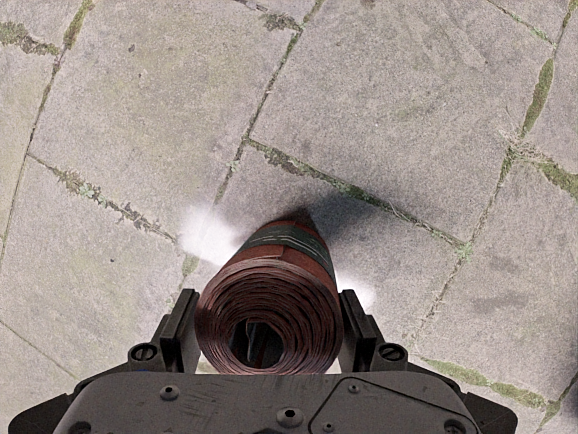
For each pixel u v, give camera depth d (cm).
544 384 21.7
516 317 21.2
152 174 22.0
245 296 12.7
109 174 22.2
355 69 20.2
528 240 20.5
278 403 7.0
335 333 13.0
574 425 21.9
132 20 20.8
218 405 6.9
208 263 22.4
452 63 19.6
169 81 21.1
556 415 21.9
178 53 20.9
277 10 20.1
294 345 12.8
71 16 21.0
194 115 21.3
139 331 23.5
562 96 19.1
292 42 20.3
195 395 7.1
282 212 21.6
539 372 21.6
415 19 19.4
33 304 24.2
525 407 22.0
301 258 13.6
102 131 21.9
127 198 22.3
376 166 20.8
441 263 21.2
